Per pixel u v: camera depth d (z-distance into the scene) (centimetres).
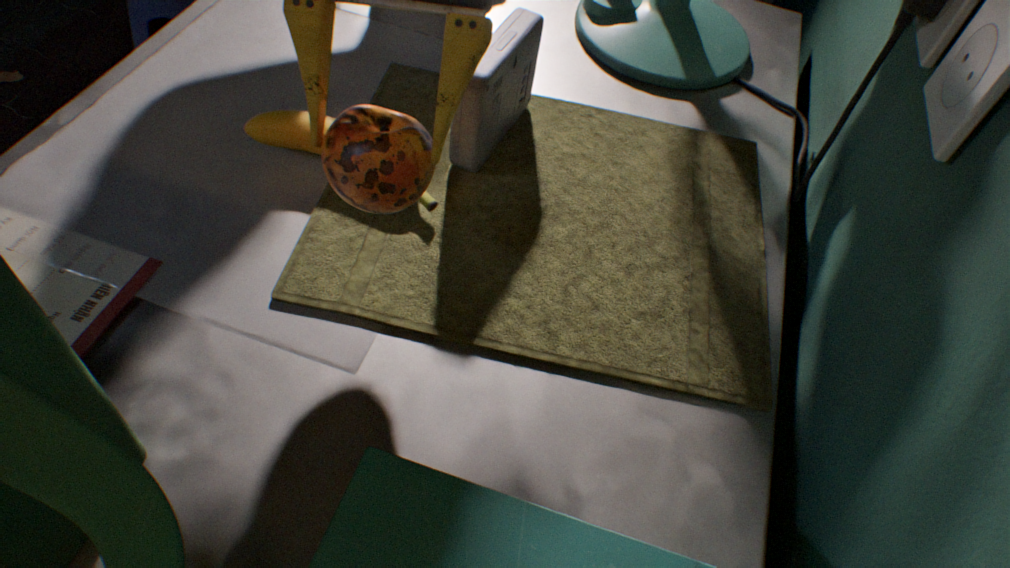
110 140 57.7
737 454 47.5
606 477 45.1
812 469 47.7
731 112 72.4
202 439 43.0
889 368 41.4
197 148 58.5
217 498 40.9
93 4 200.0
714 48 75.2
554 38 76.5
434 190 58.6
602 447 46.4
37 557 34.4
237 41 68.5
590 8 76.7
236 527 40.0
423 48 71.9
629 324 52.6
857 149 59.7
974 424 31.8
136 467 23.0
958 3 45.2
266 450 43.1
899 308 42.6
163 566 23.7
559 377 49.4
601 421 47.6
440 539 32.4
